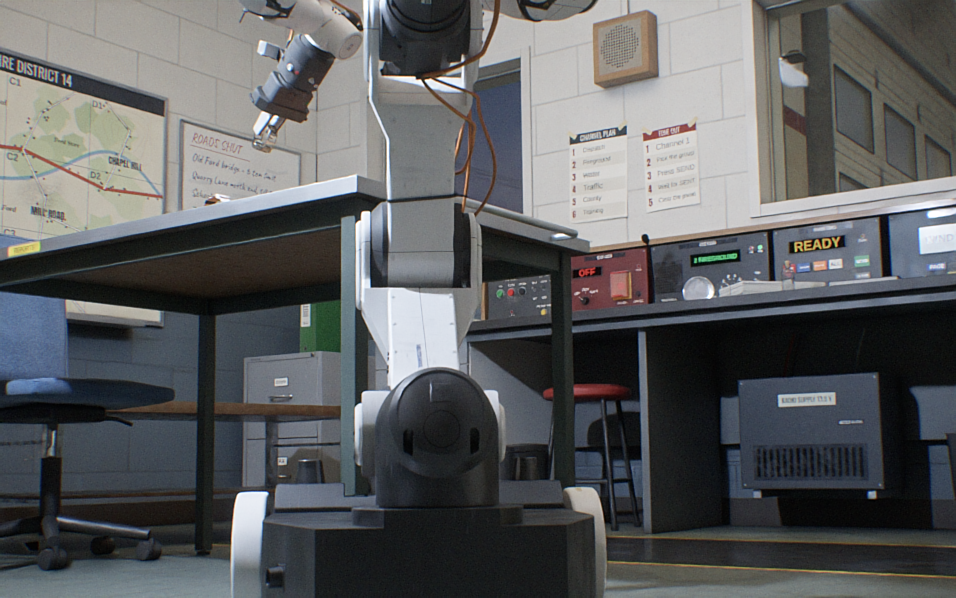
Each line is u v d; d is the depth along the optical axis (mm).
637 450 4716
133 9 5068
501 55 5285
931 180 4121
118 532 3100
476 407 1389
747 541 3519
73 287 3015
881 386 3895
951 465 3432
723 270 4312
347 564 1345
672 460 4129
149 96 5078
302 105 2288
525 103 5183
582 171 4988
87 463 4698
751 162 4527
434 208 1837
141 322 4826
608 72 4852
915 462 4081
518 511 1406
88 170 4794
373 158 5754
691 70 4733
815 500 4268
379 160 5790
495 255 2462
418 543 1356
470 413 1383
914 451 4085
